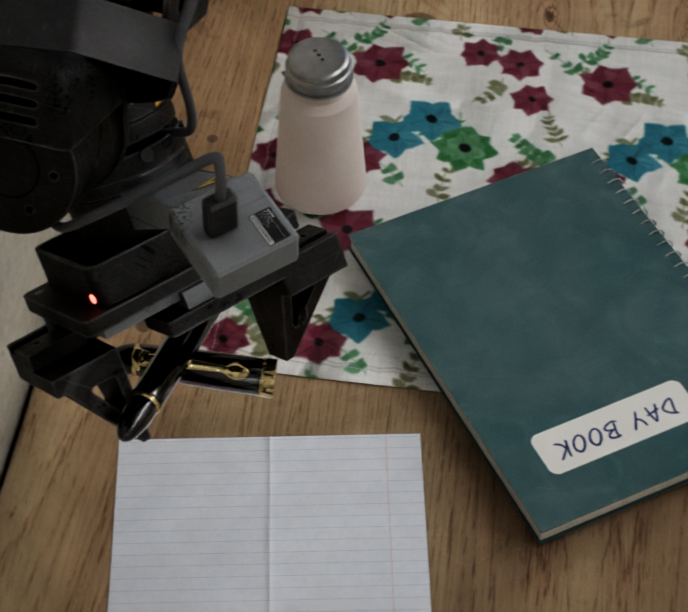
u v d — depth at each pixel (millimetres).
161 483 1010
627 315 1066
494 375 1038
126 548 983
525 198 1127
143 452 1023
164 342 808
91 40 683
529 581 968
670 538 985
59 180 692
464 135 1183
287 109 1084
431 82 1215
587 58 1229
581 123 1189
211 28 1253
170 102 766
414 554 979
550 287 1080
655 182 1155
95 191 754
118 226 759
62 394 770
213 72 1224
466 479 1011
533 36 1244
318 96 1070
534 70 1222
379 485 1008
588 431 1012
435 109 1198
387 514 996
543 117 1193
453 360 1045
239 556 979
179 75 711
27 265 1029
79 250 806
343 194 1123
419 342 1054
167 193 714
